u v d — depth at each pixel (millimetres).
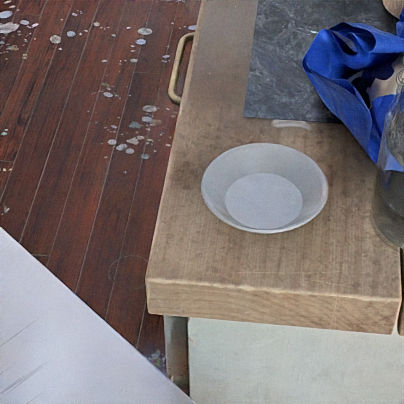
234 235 670
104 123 2116
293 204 683
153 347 1698
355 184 704
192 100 772
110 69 2250
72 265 1832
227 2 867
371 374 726
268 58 808
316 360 721
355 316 645
